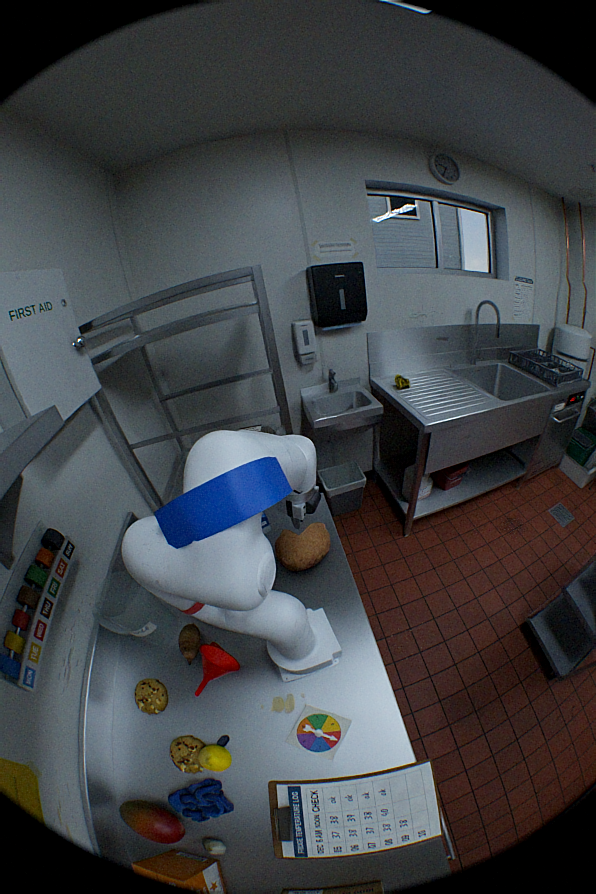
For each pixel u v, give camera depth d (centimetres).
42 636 26.9
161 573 20.3
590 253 96.3
